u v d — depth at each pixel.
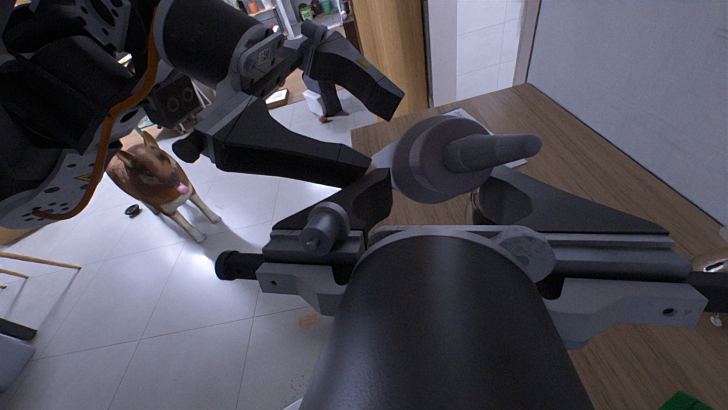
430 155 0.139
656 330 0.260
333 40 0.226
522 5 1.629
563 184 0.399
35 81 0.192
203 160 2.487
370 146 0.585
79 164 0.235
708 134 0.306
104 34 0.187
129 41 0.189
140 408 1.113
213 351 1.205
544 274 0.073
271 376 1.075
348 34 2.951
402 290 0.055
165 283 1.555
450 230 0.072
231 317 1.300
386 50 1.400
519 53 0.617
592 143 0.440
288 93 3.073
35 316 1.627
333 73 0.230
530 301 0.057
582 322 0.071
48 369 1.349
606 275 0.081
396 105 0.220
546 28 0.519
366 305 0.057
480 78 1.914
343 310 0.063
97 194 2.534
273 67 0.207
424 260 0.062
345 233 0.107
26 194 0.238
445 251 0.064
